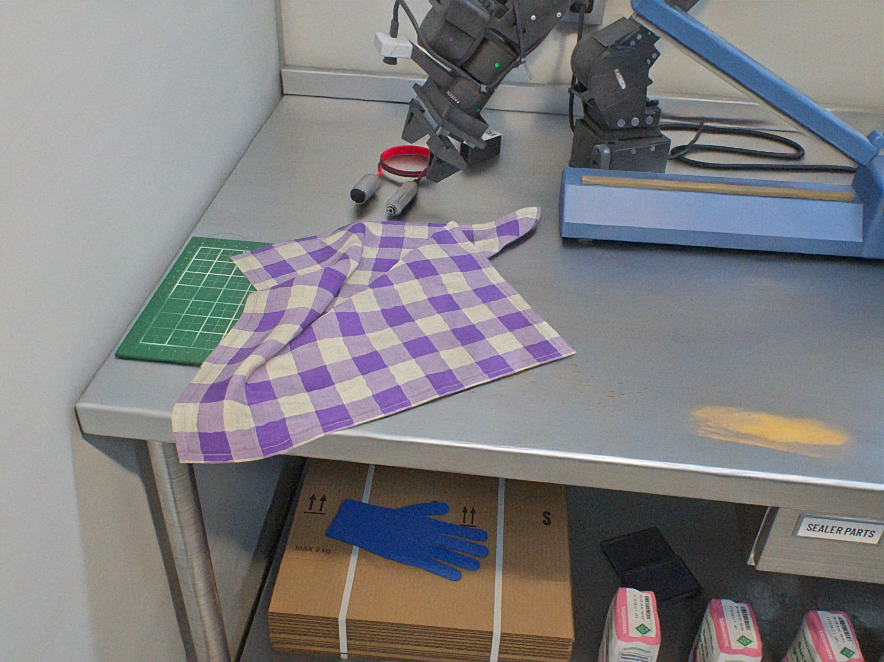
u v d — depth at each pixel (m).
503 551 1.356
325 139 1.234
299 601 1.273
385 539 1.363
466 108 1.030
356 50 1.333
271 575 1.424
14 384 0.697
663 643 1.344
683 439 0.767
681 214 1.007
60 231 0.746
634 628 1.157
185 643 1.167
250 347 0.839
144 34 0.872
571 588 1.310
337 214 1.065
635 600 1.192
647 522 1.537
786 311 0.928
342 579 1.306
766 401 0.811
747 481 0.740
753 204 1.005
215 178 1.115
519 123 1.297
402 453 0.768
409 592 1.291
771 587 1.434
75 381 0.797
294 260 0.971
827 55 1.256
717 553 1.486
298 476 1.748
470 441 0.758
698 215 1.006
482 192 1.122
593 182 1.016
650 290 0.953
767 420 0.790
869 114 1.272
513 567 1.333
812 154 1.241
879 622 1.386
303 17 1.312
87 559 0.855
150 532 1.009
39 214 0.710
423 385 0.807
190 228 1.045
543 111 1.327
